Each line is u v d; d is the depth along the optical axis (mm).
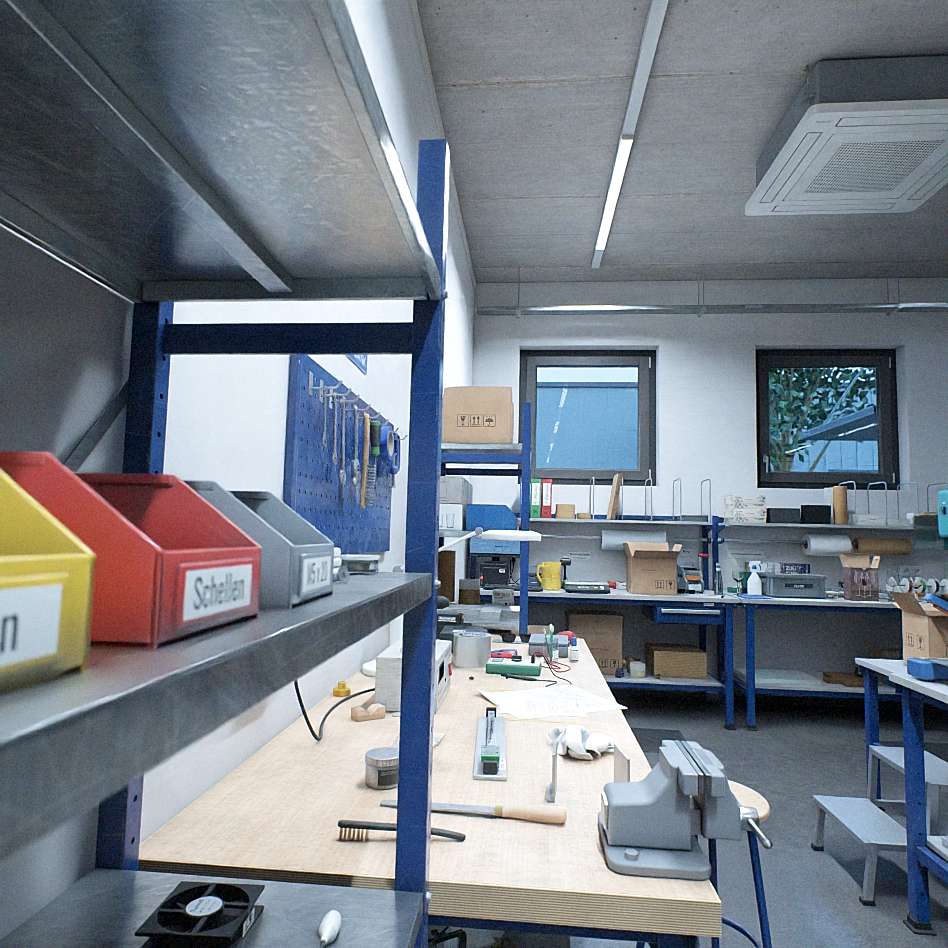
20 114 500
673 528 5488
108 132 489
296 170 568
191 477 1011
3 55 437
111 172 579
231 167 566
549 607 5526
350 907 710
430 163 818
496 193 4292
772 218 4537
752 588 4884
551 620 5515
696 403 5561
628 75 3167
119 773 184
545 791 1097
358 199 615
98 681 197
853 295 5519
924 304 5159
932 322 5440
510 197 4339
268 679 288
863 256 5102
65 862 747
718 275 5534
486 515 2966
